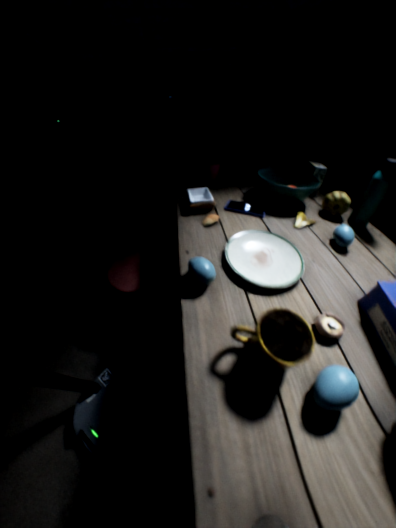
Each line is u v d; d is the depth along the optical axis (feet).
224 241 1.609
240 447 0.633
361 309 1.051
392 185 1.290
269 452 0.609
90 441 1.907
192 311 1.124
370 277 1.238
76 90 24.711
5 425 2.180
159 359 3.023
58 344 3.198
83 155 15.796
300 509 0.488
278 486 0.528
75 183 9.816
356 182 2.921
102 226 6.181
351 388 0.609
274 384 0.836
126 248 5.252
